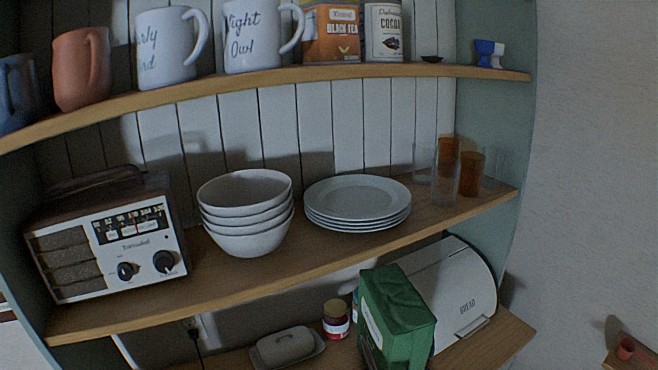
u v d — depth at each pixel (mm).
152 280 423
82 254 352
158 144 533
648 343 525
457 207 653
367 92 710
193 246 550
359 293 710
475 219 890
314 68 379
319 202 624
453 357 733
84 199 375
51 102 336
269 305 832
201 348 772
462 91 822
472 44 738
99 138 468
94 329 337
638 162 559
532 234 963
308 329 853
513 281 1068
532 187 933
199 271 482
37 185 402
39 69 355
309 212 605
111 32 411
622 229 635
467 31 737
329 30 422
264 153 646
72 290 354
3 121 218
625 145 590
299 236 578
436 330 727
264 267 494
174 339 722
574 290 813
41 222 311
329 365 748
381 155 790
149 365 706
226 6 344
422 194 719
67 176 452
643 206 561
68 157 445
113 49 426
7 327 445
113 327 352
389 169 817
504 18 620
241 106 589
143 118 502
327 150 713
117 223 371
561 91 746
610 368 529
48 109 392
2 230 260
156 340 696
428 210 648
